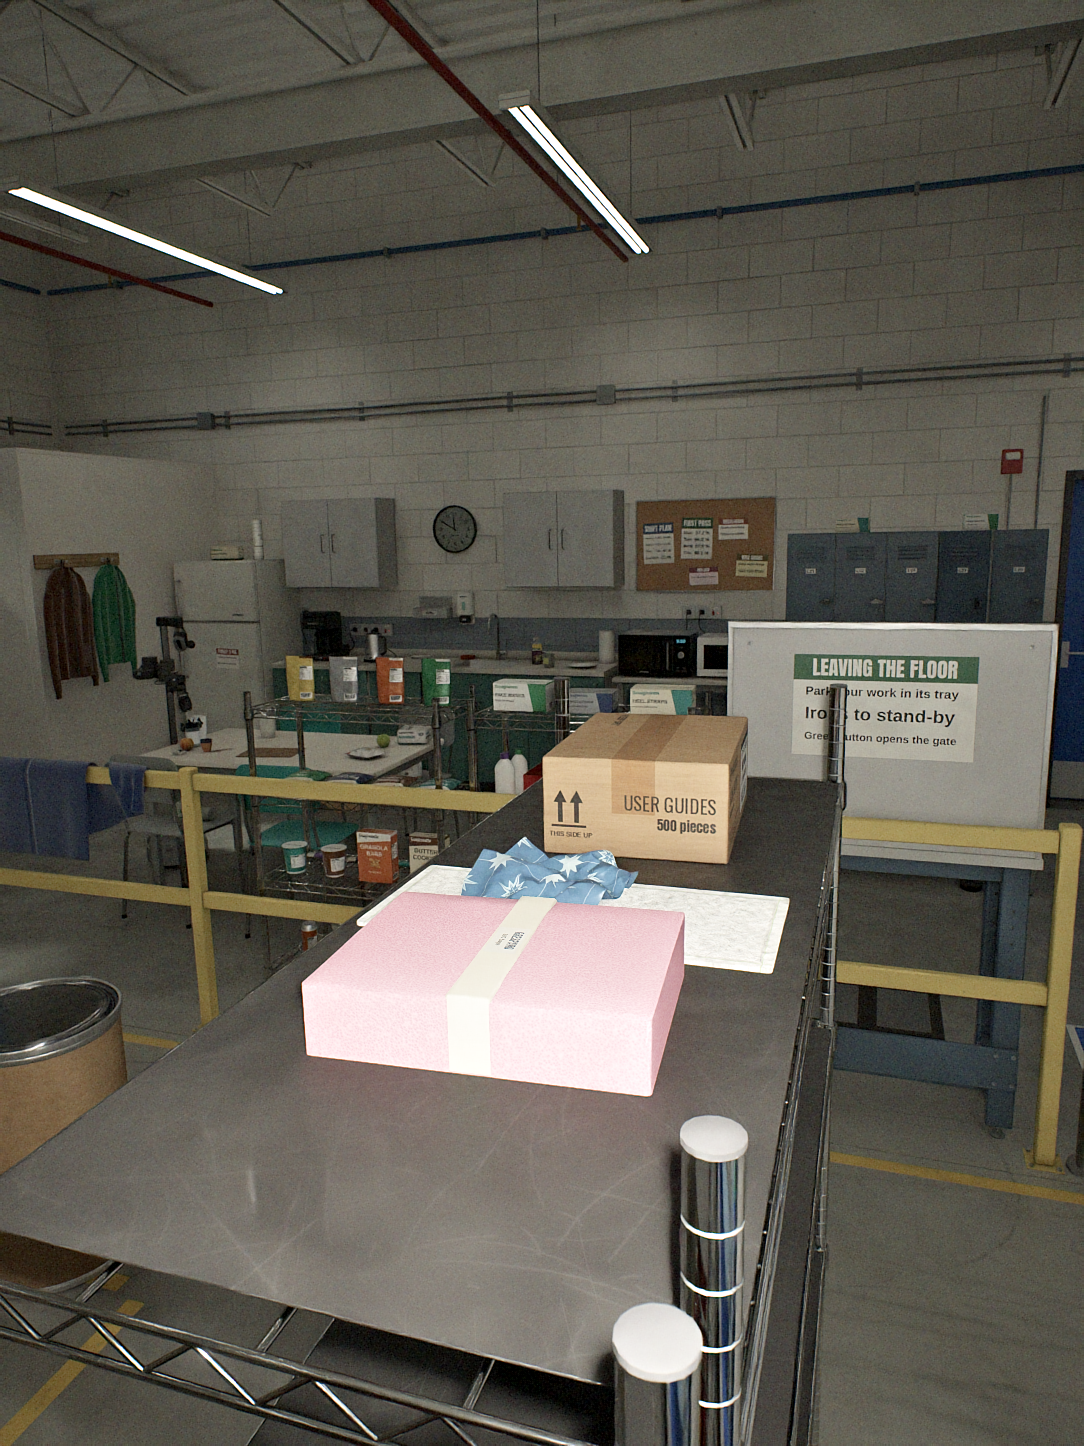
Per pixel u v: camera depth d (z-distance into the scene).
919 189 6.102
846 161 6.255
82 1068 2.463
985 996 2.875
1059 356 6.083
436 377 7.362
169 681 5.786
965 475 6.366
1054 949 2.782
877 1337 2.302
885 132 6.159
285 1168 0.613
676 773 1.147
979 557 5.925
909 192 6.139
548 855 1.200
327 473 7.786
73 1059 2.441
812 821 1.316
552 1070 0.698
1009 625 2.740
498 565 7.477
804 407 6.596
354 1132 0.649
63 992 2.674
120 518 7.137
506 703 3.420
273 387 7.798
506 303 7.098
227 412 7.954
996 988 2.861
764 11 4.255
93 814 3.882
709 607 6.991
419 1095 0.690
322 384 7.662
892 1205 2.749
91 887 3.878
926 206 6.162
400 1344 0.983
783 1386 0.925
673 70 4.410
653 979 0.730
